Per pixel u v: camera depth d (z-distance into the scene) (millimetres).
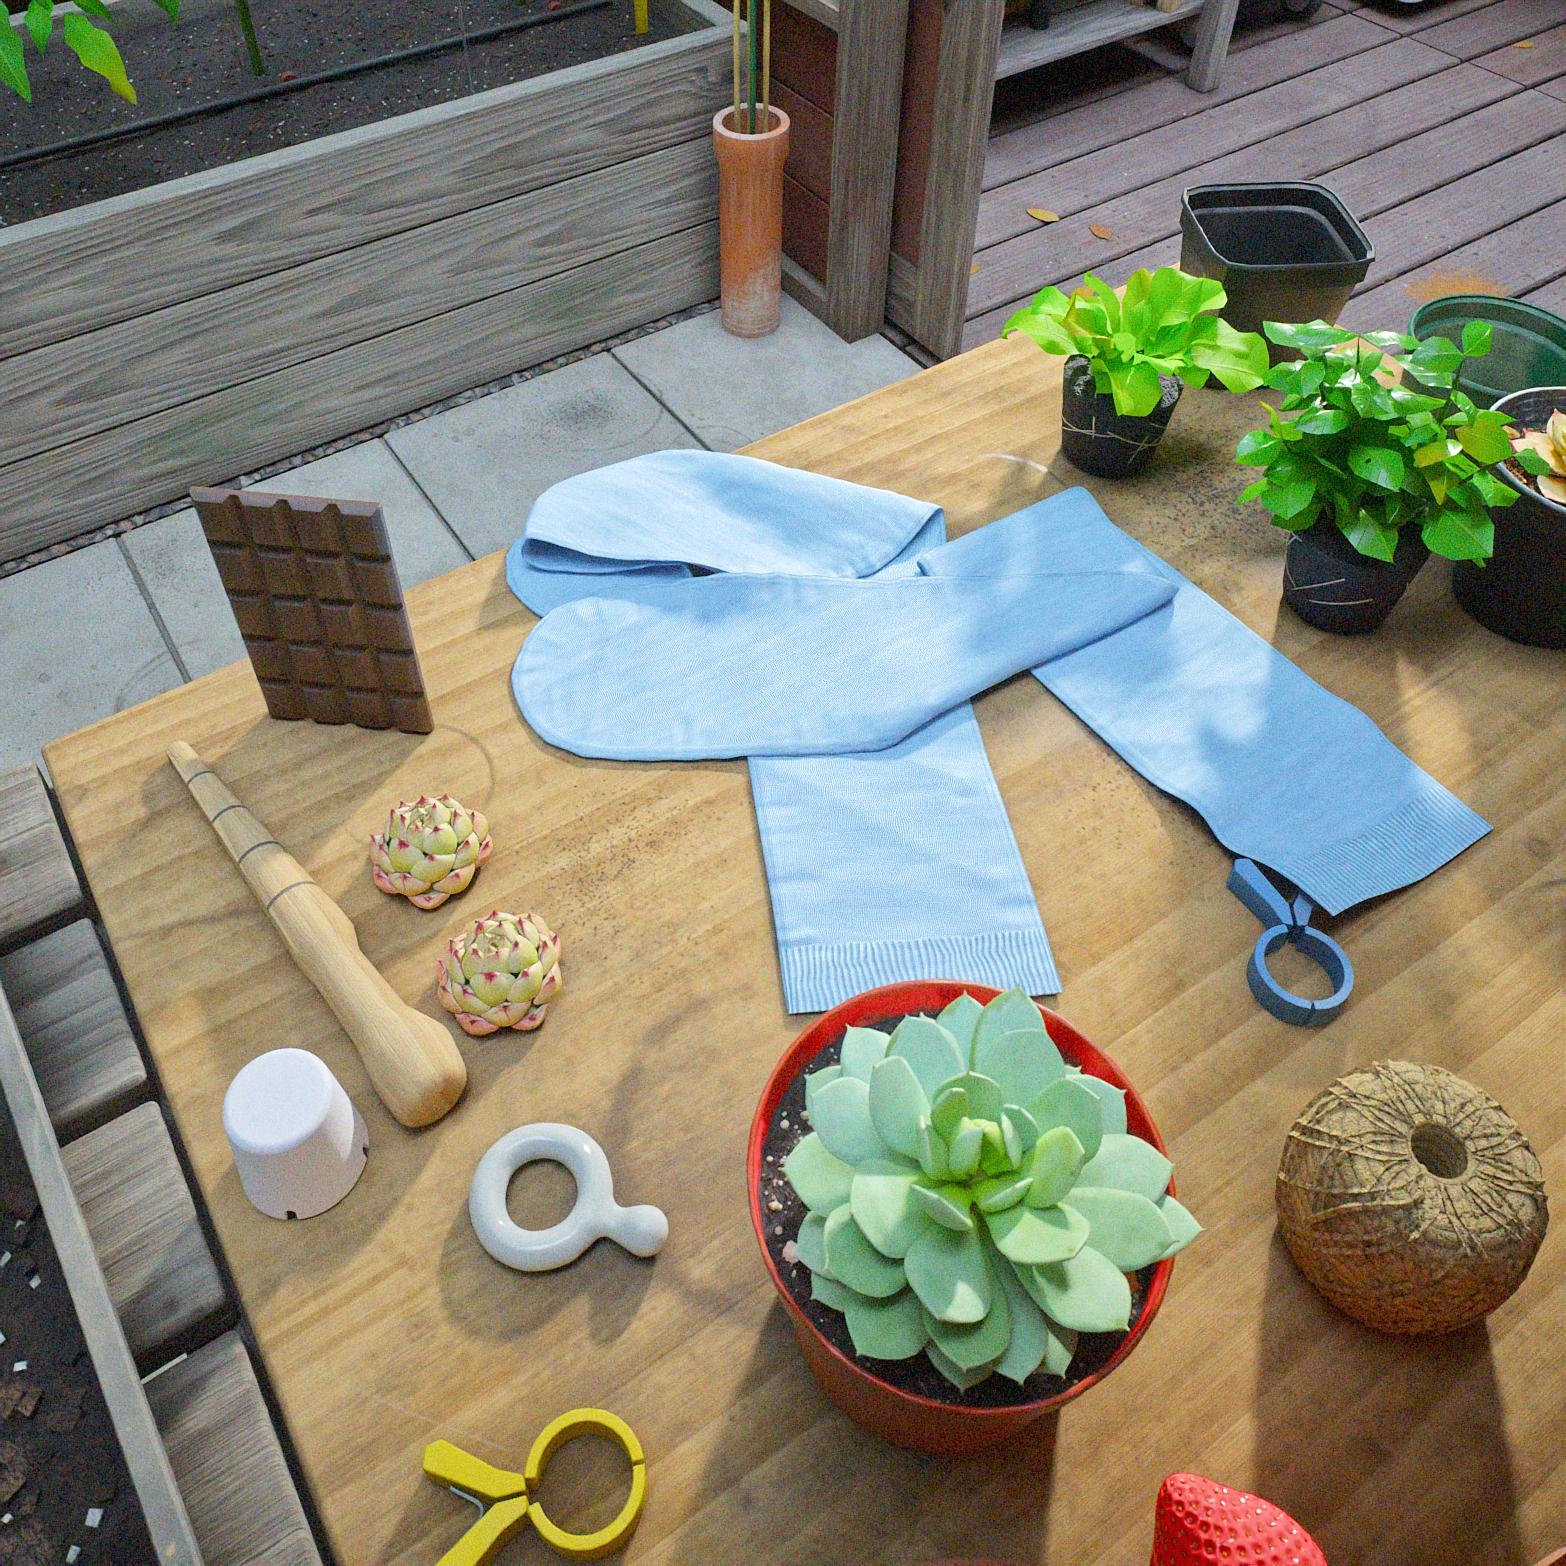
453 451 1960
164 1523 327
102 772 555
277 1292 415
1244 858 518
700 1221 427
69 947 499
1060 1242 303
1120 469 666
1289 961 487
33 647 1702
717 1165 439
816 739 554
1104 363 636
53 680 1663
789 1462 381
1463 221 2370
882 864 515
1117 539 635
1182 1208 334
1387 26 2934
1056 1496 375
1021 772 548
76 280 1643
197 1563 321
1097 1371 319
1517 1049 463
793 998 477
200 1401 395
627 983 485
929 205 1954
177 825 536
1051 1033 386
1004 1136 324
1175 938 494
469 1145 445
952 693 561
